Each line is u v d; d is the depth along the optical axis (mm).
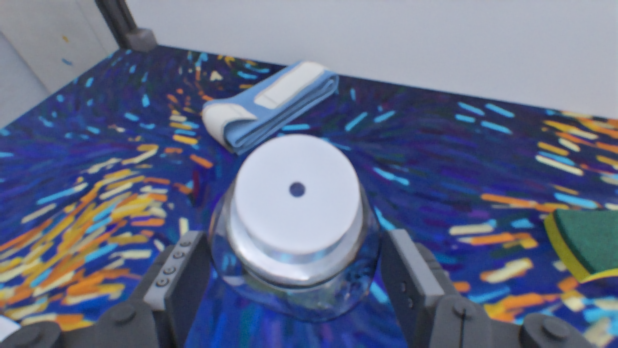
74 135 513
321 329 298
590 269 293
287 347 290
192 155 463
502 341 77
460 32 447
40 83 1249
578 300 298
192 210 399
